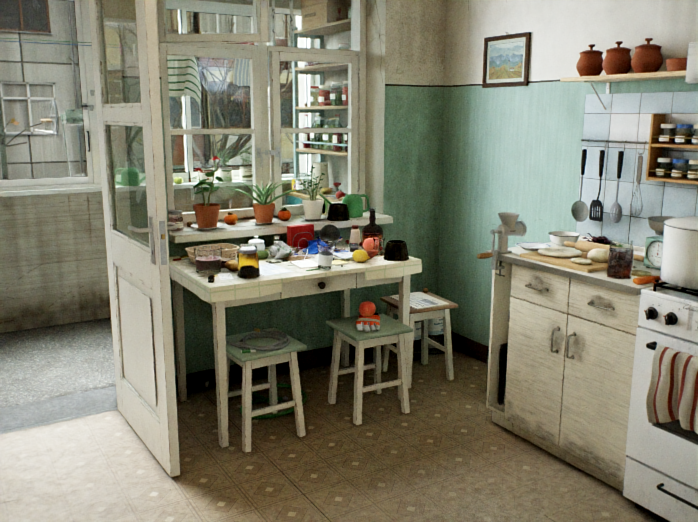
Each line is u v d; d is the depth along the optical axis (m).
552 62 3.443
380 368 3.621
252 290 2.955
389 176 4.081
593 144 3.270
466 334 4.236
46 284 4.751
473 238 4.088
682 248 2.303
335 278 3.226
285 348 3.042
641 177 3.068
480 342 4.132
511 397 3.113
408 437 3.166
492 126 3.854
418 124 4.124
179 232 3.459
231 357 3.111
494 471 2.868
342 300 3.976
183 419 3.346
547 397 2.923
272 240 3.756
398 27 3.932
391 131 4.032
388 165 4.064
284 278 3.029
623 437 2.609
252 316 3.774
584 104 3.304
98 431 3.219
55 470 2.867
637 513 2.571
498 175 3.853
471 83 3.964
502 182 3.832
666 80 2.929
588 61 3.074
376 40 3.976
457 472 2.858
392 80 3.974
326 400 3.573
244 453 3.012
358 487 2.742
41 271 4.719
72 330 4.714
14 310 4.674
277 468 2.887
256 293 2.966
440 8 4.059
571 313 2.763
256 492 2.704
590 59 3.073
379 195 4.117
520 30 3.603
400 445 3.090
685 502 2.333
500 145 3.815
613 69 2.963
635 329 2.513
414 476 2.825
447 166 4.225
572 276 2.703
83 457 2.976
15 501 2.639
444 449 3.054
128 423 3.302
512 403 3.111
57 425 3.280
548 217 3.571
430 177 4.241
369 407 3.490
